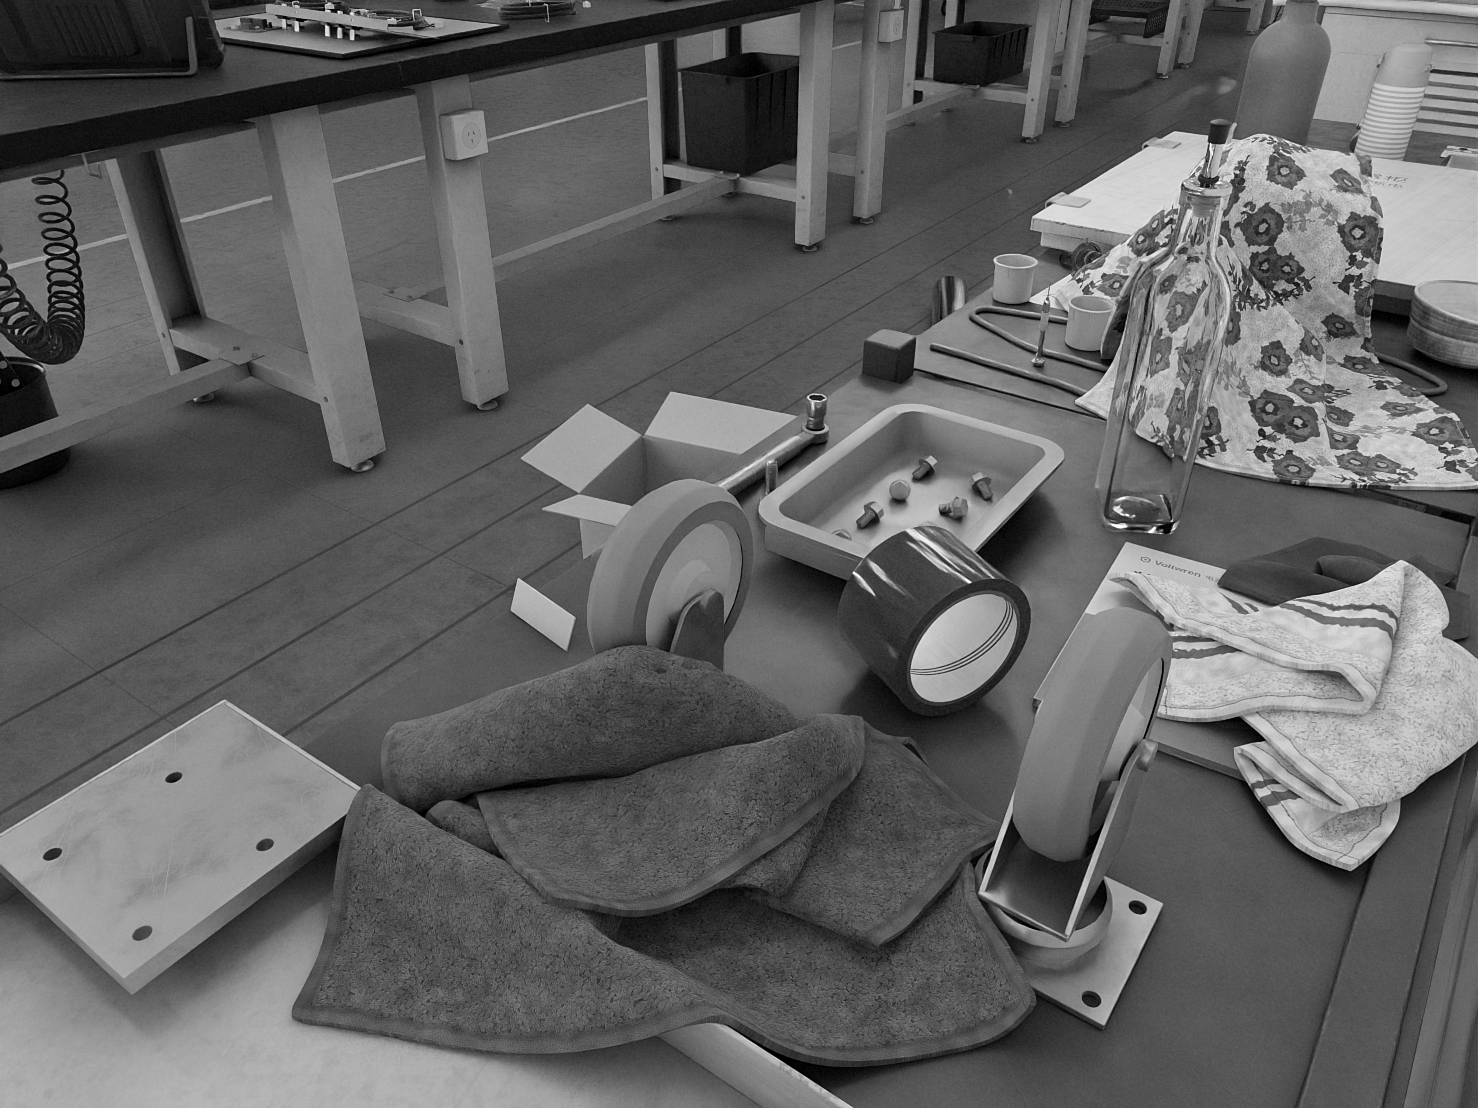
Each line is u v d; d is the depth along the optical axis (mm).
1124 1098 480
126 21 1886
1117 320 1067
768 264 3505
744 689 590
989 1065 493
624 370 2825
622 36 2489
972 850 568
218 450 2469
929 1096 481
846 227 3825
